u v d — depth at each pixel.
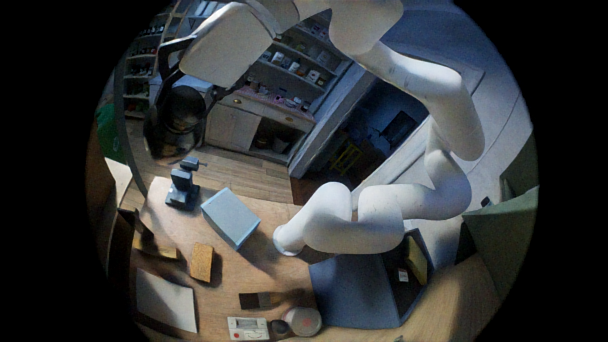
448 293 0.152
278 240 0.455
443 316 0.088
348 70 1.348
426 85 0.111
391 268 0.262
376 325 0.179
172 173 0.285
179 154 0.141
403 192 0.251
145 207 0.218
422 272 0.286
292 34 1.048
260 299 0.285
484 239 0.093
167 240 0.231
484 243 0.096
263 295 0.299
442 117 0.120
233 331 0.164
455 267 0.258
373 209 0.233
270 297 0.305
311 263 0.475
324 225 0.230
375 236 0.199
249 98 1.243
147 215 0.213
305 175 2.306
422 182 0.590
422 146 0.587
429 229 0.501
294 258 0.455
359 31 0.088
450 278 0.217
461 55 0.241
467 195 0.148
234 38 0.078
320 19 0.839
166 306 0.102
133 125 0.714
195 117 0.131
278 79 1.522
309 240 0.245
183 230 0.288
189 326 0.107
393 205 0.229
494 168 0.228
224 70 0.114
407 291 0.231
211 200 0.334
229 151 1.709
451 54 0.311
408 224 0.604
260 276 0.349
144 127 0.081
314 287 0.396
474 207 0.313
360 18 0.065
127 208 0.188
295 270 0.424
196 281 0.223
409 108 2.457
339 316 0.271
